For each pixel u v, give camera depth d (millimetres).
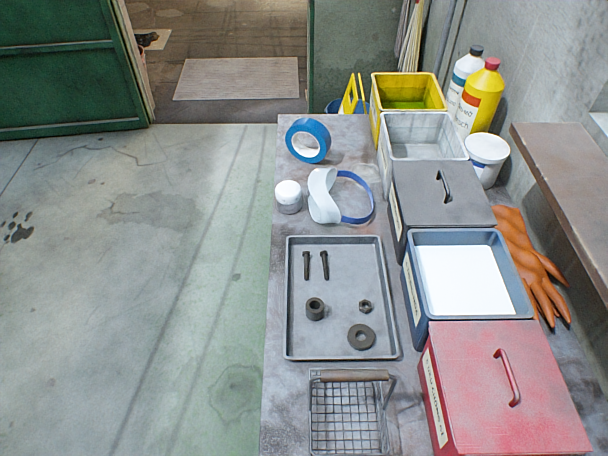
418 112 1051
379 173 1108
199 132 2480
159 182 2188
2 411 1419
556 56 863
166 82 2860
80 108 2362
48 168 2259
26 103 2291
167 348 1575
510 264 737
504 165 1092
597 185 668
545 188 675
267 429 685
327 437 677
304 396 721
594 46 749
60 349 1570
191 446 1351
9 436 1366
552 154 719
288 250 908
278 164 1130
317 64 2265
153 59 3077
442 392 590
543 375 601
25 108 2311
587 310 775
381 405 674
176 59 3078
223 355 1558
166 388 1475
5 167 2264
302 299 848
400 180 877
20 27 2009
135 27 3443
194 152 2355
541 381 595
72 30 2056
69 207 2064
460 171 897
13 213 2036
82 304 1699
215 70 2962
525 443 541
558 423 557
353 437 677
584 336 783
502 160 997
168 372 1514
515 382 566
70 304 1699
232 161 2304
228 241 1924
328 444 670
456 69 1110
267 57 3103
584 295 783
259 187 2166
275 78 2891
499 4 1109
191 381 1492
